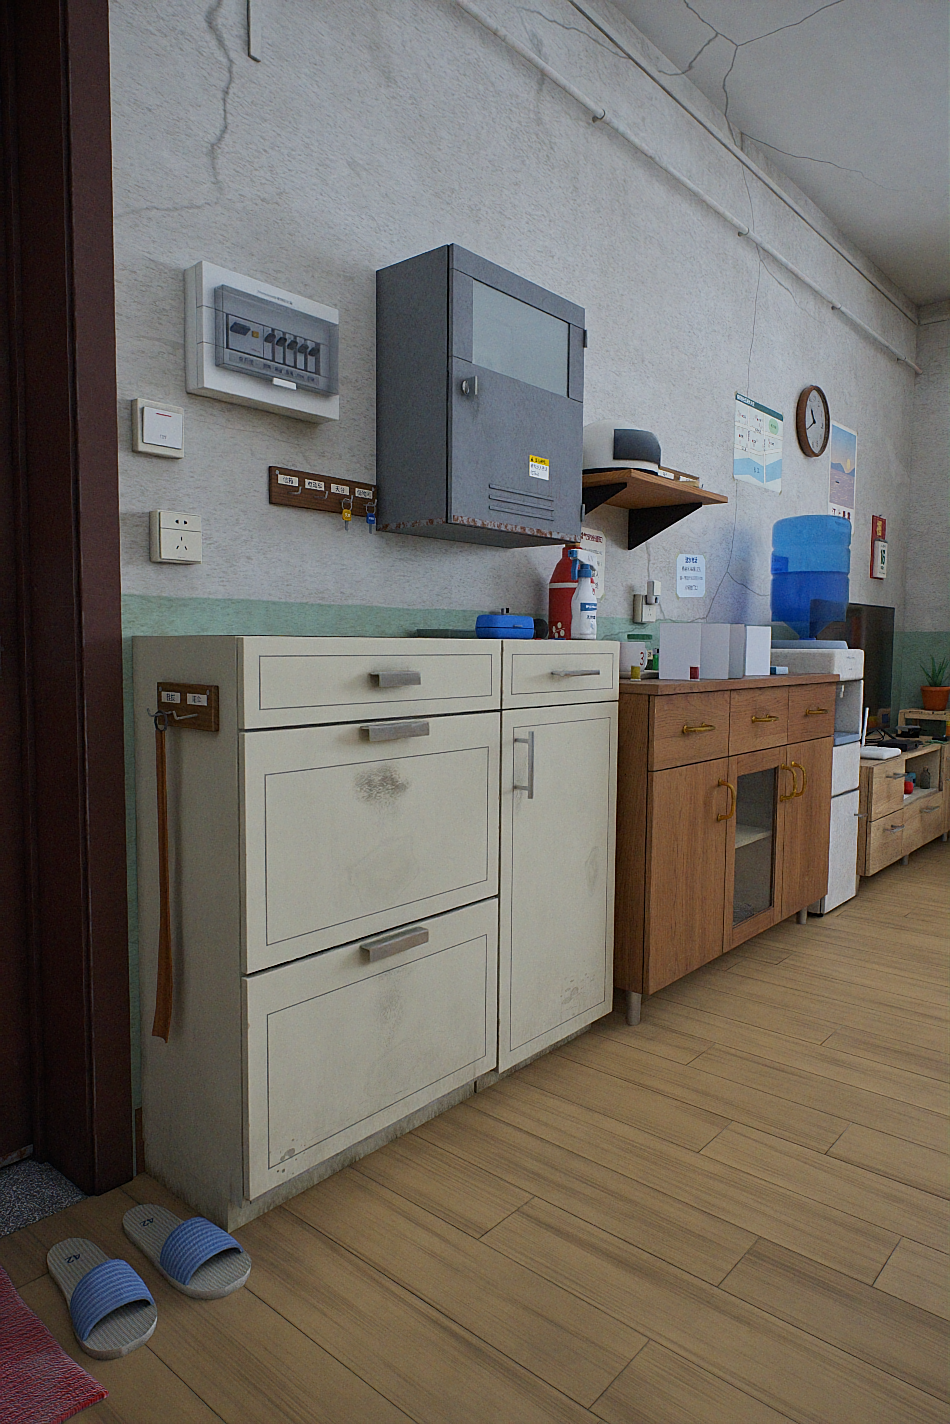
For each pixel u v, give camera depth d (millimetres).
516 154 2233
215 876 1415
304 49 1743
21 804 1604
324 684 1459
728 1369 1187
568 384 2083
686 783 2267
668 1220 1493
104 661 1498
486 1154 1681
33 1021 1622
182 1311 1281
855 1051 2120
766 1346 1227
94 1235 1443
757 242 3191
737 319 3179
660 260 2770
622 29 2548
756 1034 2208
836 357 3902
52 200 1443
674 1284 1344
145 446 1521
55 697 1526
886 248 4031
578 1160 1664
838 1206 1534
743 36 2634
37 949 1610
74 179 1418
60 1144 1603
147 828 1542
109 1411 1114
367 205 1883
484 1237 1446
